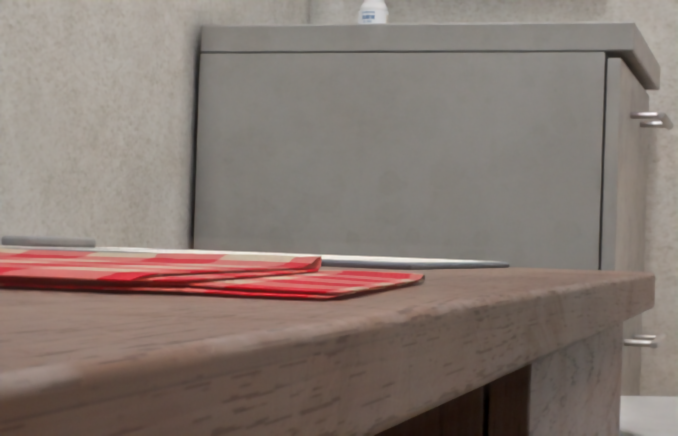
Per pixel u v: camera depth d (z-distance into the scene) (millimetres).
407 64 1980
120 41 1837
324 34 2012
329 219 2007
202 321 253
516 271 864
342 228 2002
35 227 1639
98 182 1789
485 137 1949
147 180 1929
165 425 191
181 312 280
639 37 1964
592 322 655
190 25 2054
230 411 214
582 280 680
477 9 2498
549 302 524
